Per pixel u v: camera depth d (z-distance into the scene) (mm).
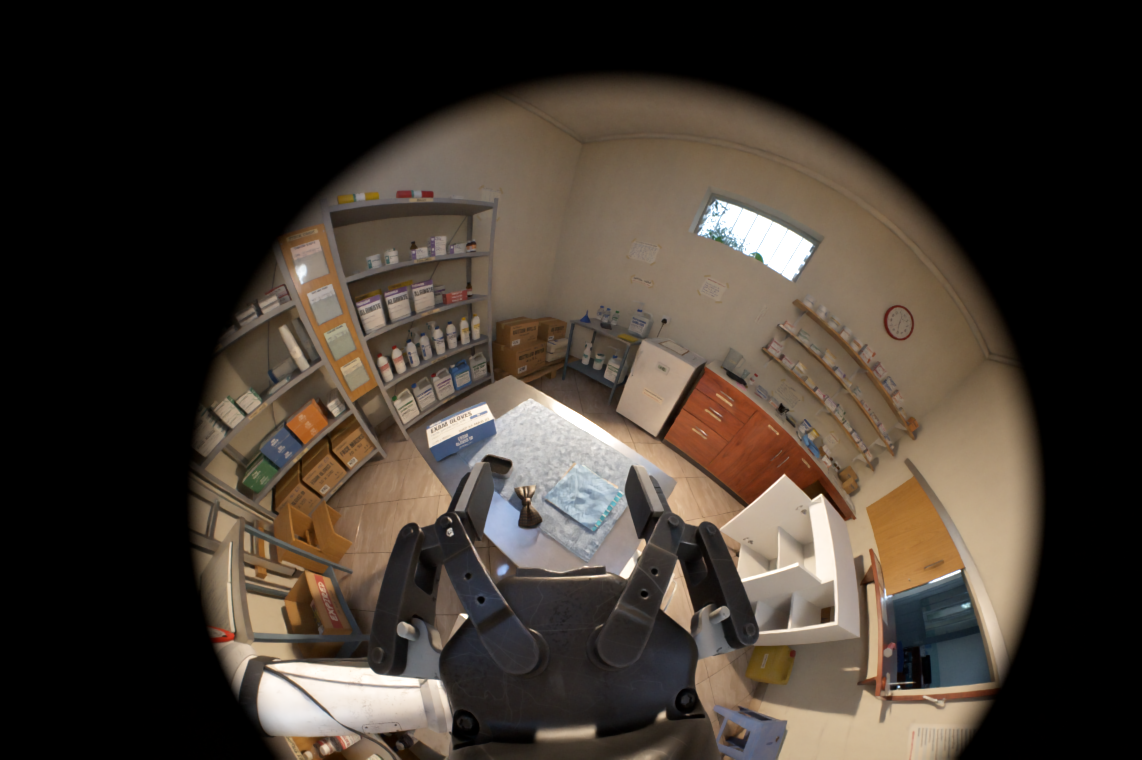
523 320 1553
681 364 1349
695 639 61
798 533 1178
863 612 643
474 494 81
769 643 958
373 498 934
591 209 797
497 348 1650
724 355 1509
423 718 98
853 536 1050
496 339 1612
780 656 922
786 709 661
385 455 1094
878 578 566
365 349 501
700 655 57
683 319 1456
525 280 1400
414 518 1023
